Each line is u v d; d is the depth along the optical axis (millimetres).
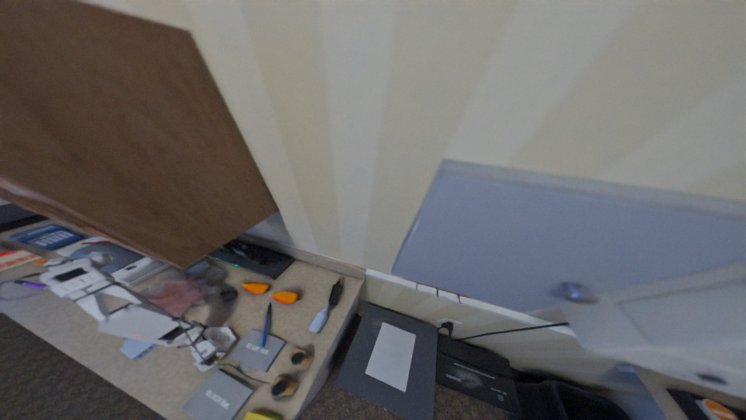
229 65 229
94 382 887
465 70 165
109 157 192
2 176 147
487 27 143
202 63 232
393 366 685
